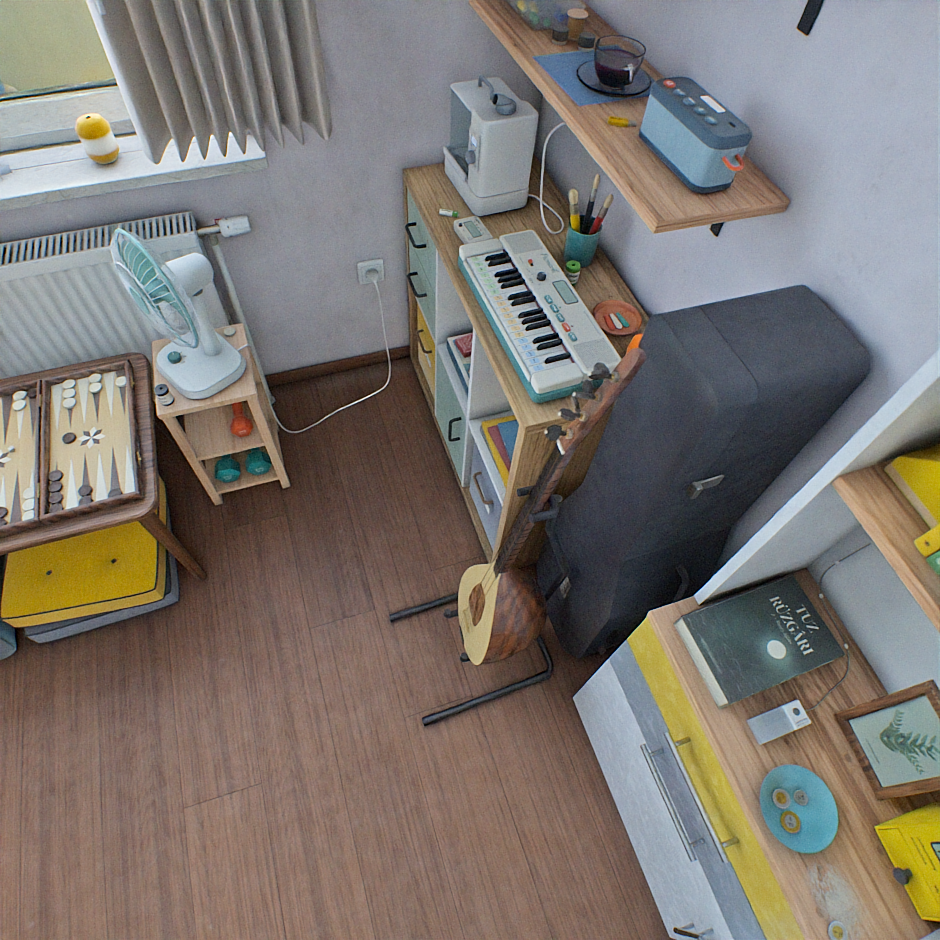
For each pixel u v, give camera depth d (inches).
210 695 63.14
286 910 53.42
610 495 45.34
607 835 57.91
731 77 38.62
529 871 56.01
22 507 53.35
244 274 70.12
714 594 39.15
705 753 37.44
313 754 60.60
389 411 84.57
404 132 62.37
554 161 65.05
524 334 49.45
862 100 30.61
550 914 54.23
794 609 38.92
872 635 37.92
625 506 43.37
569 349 48.26
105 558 63.87
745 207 35.91
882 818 33.79
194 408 60.18
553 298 51.28
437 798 59.01
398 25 53.88
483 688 64.96
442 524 75.43
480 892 54.93
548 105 63.10
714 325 33.59
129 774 58.67
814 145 34.11
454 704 63.92
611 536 46.99
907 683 36.08
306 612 68.53
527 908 54.41
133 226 58.99
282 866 55.25
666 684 40.46
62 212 57.59
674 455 35.50
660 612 40.01
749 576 38.14
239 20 46.22
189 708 62.33
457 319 68.67
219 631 66.85
